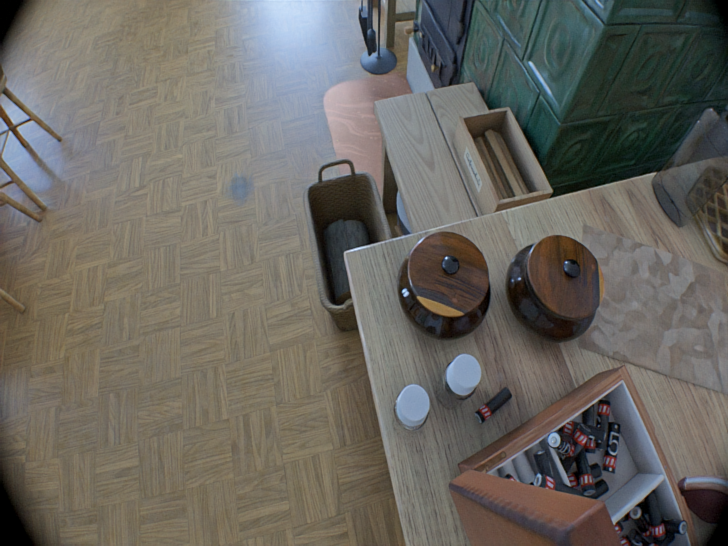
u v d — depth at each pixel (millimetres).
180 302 1322
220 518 1026
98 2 2303
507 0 893
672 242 534
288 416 1155
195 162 1610
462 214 921
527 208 560
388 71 1853
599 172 1014
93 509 1018
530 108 905
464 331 436
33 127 1762
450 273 417
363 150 1627
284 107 1752
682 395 434
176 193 1537
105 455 1091
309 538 1008
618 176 1076
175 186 1554
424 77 1579
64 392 1173
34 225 1480
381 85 1811
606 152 954
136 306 1315
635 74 732
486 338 473
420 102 1095
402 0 1868
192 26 2082
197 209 1500
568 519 150
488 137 978
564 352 464
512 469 353
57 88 1894
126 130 1712
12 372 1195
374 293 501
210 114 1741
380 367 458
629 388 371
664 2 597
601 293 418
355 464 1095
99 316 1297
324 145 1644
